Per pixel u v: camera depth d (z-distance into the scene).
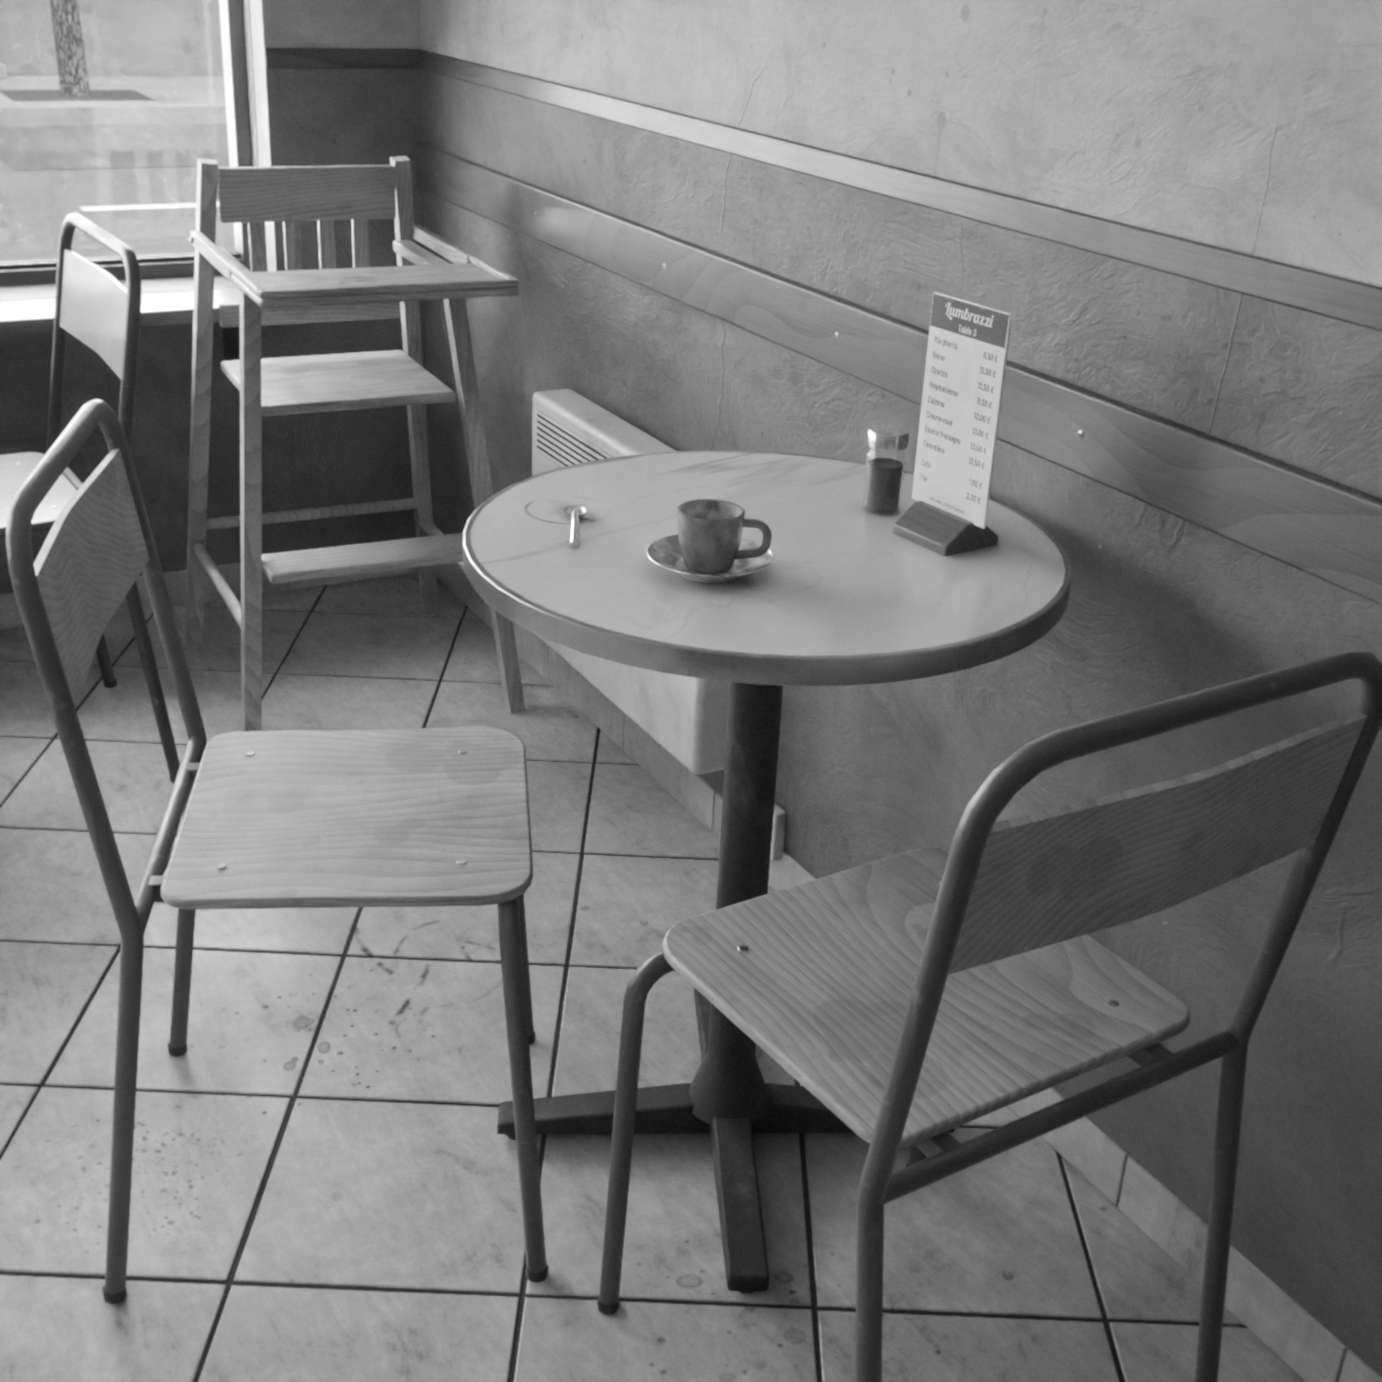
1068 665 1.850
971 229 1.874
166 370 3.220
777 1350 1.712
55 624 1.473
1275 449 1.546
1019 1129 1.360
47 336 3.093
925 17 1.887
